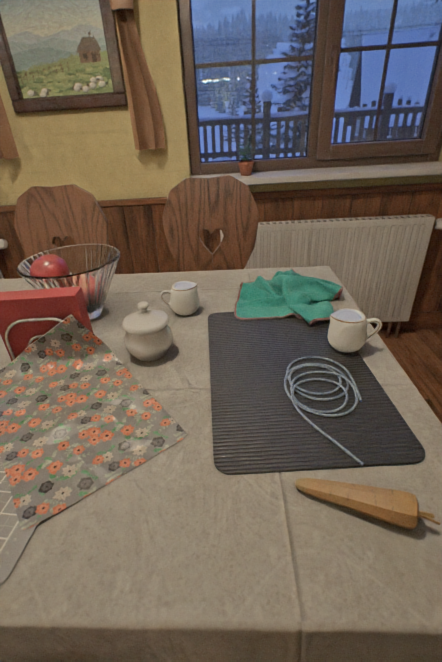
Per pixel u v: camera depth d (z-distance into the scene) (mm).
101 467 437
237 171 1752
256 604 307
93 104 1538
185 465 435
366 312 1895
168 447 460
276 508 381
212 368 595
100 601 315
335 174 1566
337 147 1665
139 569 336
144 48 1458
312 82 1578
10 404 547
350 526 360
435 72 1535
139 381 582
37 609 313
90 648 314
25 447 469
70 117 1592
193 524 371
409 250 1714
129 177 1712
